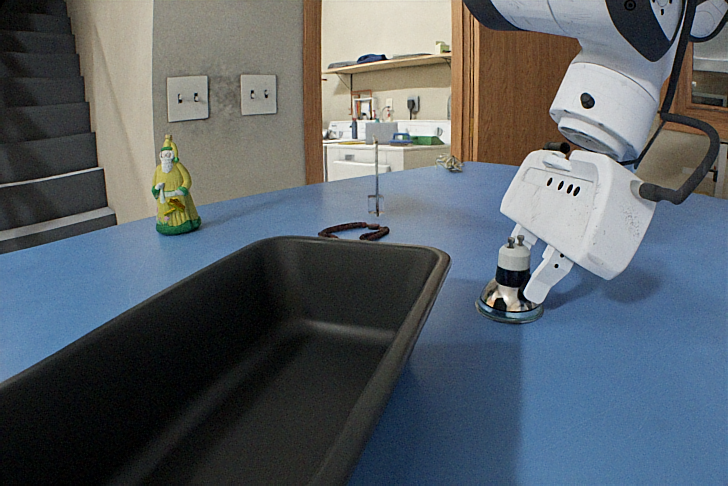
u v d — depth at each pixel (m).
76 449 0.132
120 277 0.415
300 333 0.308
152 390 0.185
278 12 1.022
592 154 0.255
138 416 0.171
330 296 0.309
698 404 0.204
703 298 0.353
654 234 0.591
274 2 1.001
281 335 0.302
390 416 0.222
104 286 0.387
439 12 2.829
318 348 0.290
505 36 1.788
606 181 0.233
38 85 1.681
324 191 0.932
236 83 0.992
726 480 0.146
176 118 0.883
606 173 0.234
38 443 0.118
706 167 0.194
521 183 0.390
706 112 1.922
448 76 2.945
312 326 0.313
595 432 0.198
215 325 0.243
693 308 0.334
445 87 2.989
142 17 0.817
